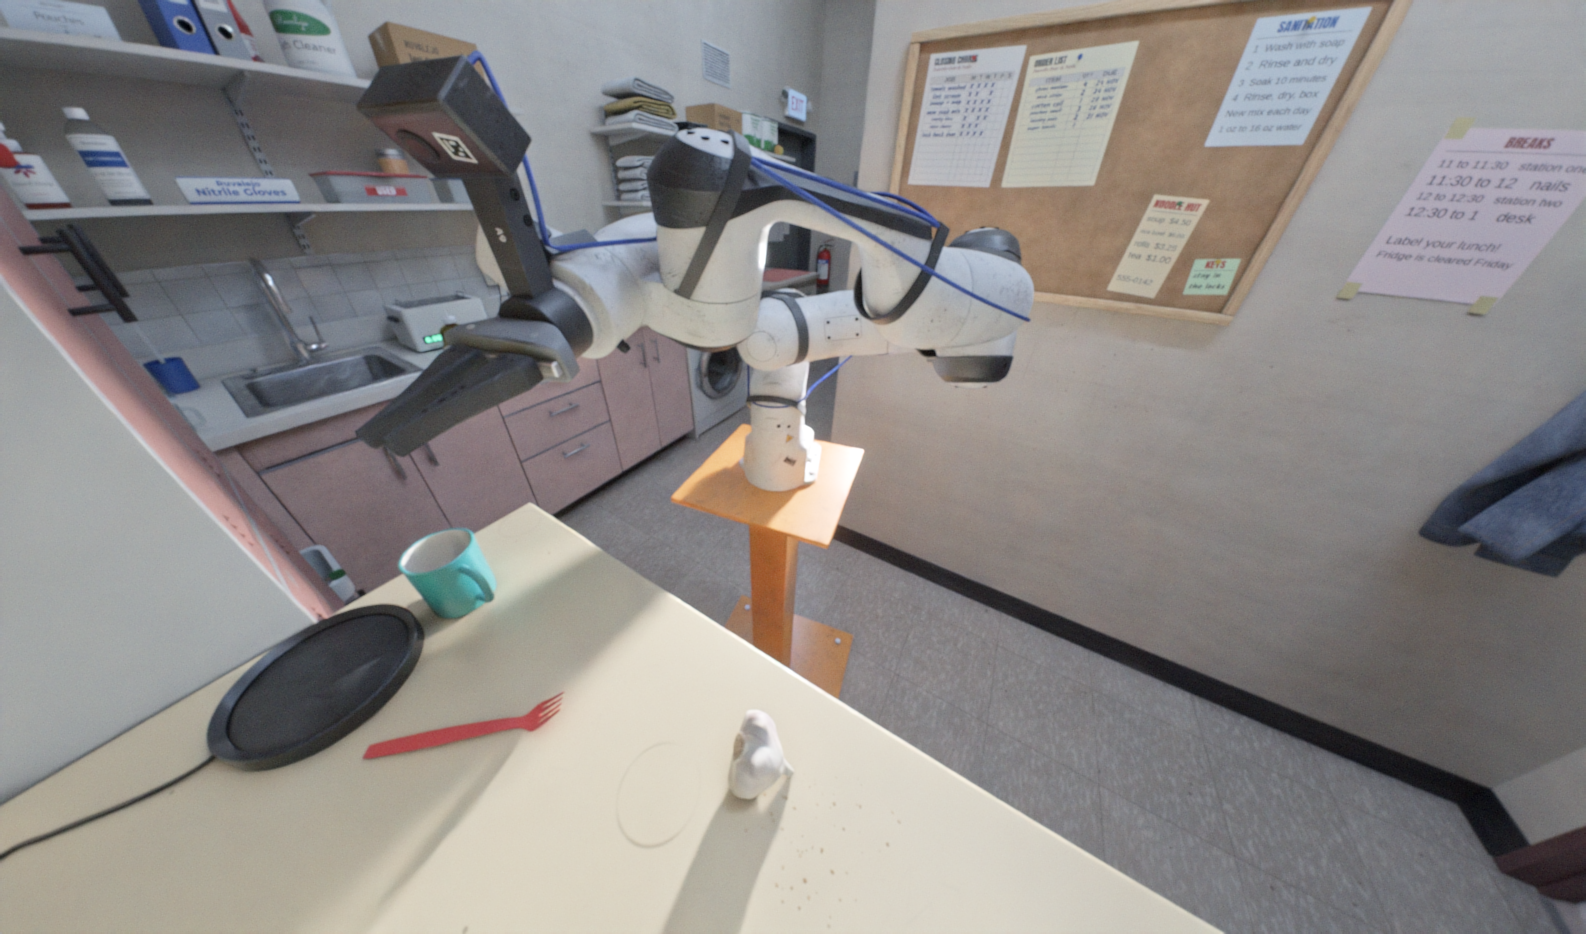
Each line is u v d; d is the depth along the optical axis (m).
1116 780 1.075
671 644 0.491
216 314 1.177
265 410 1.010
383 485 1.236
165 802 0.332
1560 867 0.812
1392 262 0.716
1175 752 1.134
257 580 0.460
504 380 0.240
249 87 1.072
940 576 1.640
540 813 0.346
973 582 1.565
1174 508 1.091
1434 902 0.848
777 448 0.773
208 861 0.303
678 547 1.800
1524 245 0.629
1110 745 1.150
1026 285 0.413
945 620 1.509
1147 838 0.968
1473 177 0.629
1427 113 0.629
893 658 1.375
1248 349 0.877
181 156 1.048
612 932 0.288
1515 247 0.634
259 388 1.194
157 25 0.878
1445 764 0.995
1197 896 0.876
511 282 0.271
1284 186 0.742
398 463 1.222
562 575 0.577
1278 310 0.826
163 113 1.002
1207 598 1.144
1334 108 0.672
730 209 0.277
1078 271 0.970
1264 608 1.076
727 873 0.318
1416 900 0.853
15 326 0.292
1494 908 0.831
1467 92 0.599
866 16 3.250
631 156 2.033
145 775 0.347
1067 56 0.819
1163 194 0.836
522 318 0.281
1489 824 0.938
